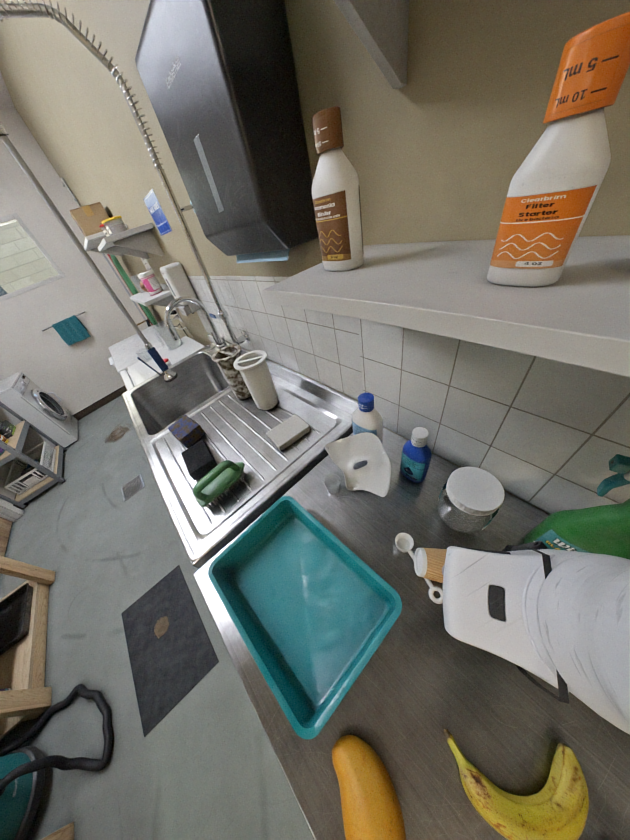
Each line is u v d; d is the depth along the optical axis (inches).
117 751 36.41
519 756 10.57
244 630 15.18
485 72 8.33
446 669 13.31
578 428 12.97
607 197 8.04
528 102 8.06
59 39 28.60
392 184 12.94
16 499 84.27
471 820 9.70
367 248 15.42
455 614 6.44
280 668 14.70
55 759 33.58
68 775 35.42
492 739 11.13
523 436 15.77
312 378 33.54
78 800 33.31
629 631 3.39
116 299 31.44
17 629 50.66
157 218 40.20
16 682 43.41
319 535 20.17
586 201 5.24
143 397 53.30
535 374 13.15
